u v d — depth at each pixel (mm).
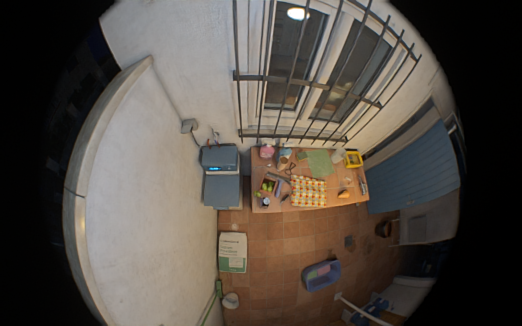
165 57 350
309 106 726
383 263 1360
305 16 189
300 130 930
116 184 283
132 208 353
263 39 371
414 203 776
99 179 207
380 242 1559
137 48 242
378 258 1434
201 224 1131
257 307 1280
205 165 1036
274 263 1566
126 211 318
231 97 643
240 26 285
